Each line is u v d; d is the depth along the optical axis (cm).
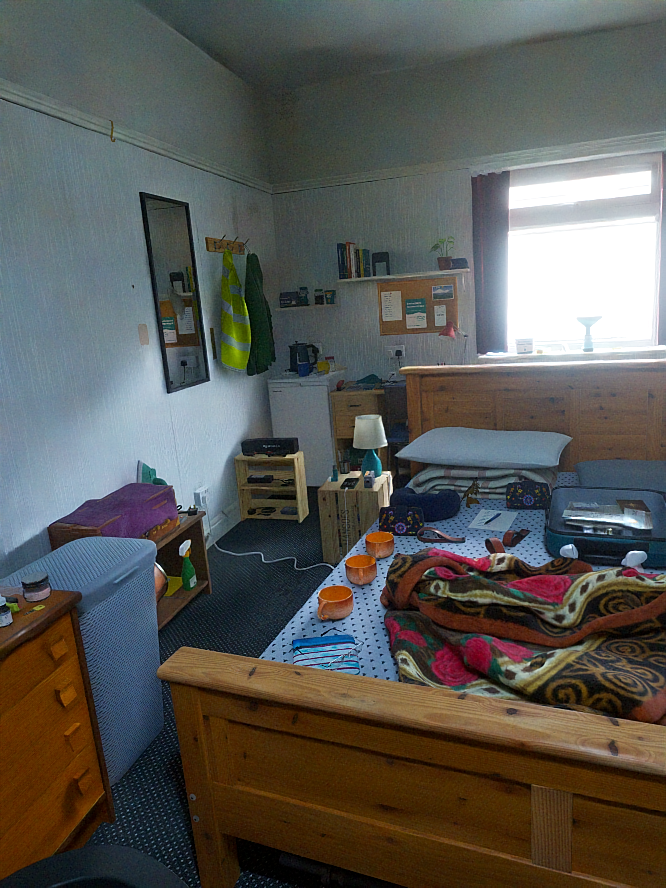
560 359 427.5
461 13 337.5
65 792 152.8
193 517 286.9
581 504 228.7
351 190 439.7
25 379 229.8
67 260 251.5
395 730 116.6
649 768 98.6
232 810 138.0
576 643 150.1
